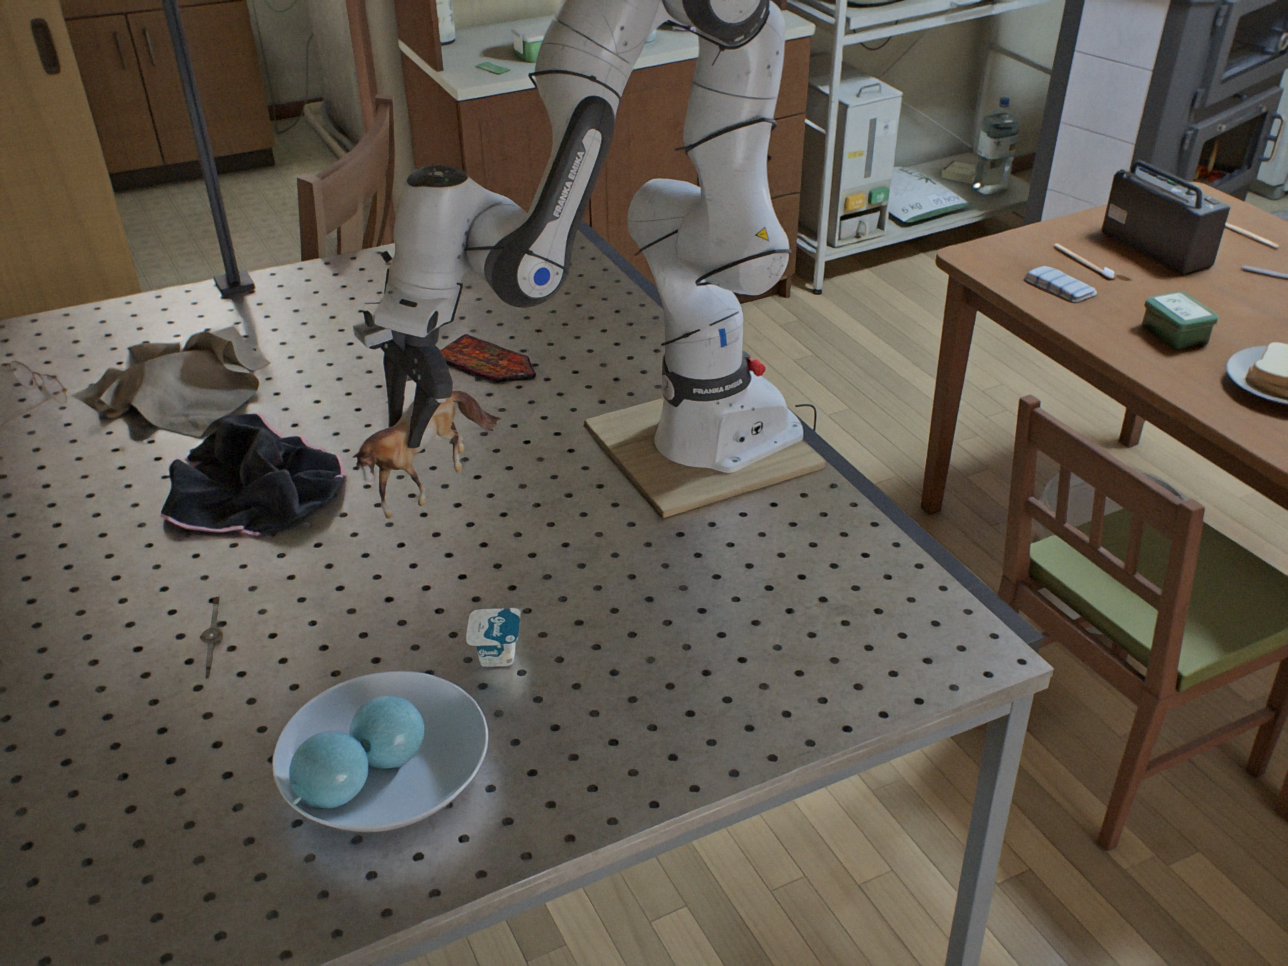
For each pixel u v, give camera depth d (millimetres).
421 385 1698
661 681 1637
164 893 1402
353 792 1440
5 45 3320
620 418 2087
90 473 2001
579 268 2524
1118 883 2505
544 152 3641
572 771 1523
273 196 4983
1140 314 2777
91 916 1383
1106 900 2476
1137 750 2415
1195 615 2444
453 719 1561
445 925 1387
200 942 1355
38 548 1860
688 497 1919
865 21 3883
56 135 3468
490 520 1900
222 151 5025
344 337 2321
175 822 1475
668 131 3783
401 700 1505
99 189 3579
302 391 2181
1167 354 2648
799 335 4138
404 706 1497
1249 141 4125
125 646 1700
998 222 4749
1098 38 3849
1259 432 2428
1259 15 3988
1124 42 3797
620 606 1749
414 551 1846
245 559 1836
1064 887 2497
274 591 1781
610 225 3856
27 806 1499
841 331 4154
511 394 2170
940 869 2527
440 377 1684
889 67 4573
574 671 1652
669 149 3815
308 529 1888
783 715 1601
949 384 3164
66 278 3660
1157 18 3704
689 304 1872
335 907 1383
